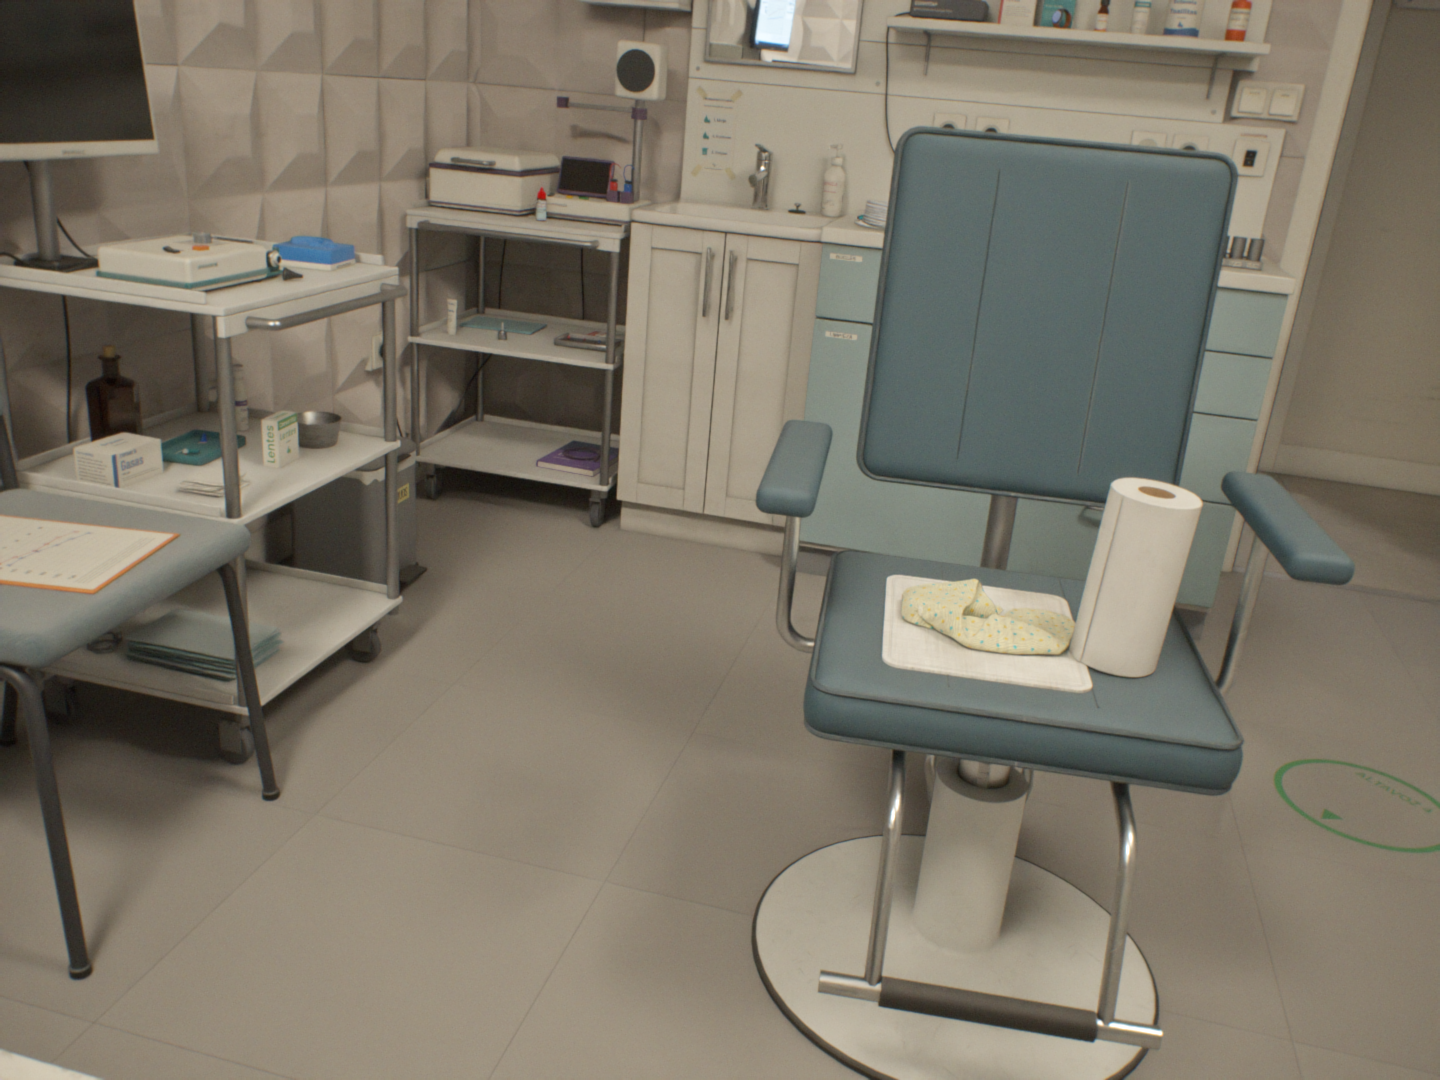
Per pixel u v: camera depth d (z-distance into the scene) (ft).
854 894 6.101
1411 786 7.764
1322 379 14.290
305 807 6.558
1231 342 8.734
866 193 10.780
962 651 4.908
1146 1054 5.335
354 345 10.015
